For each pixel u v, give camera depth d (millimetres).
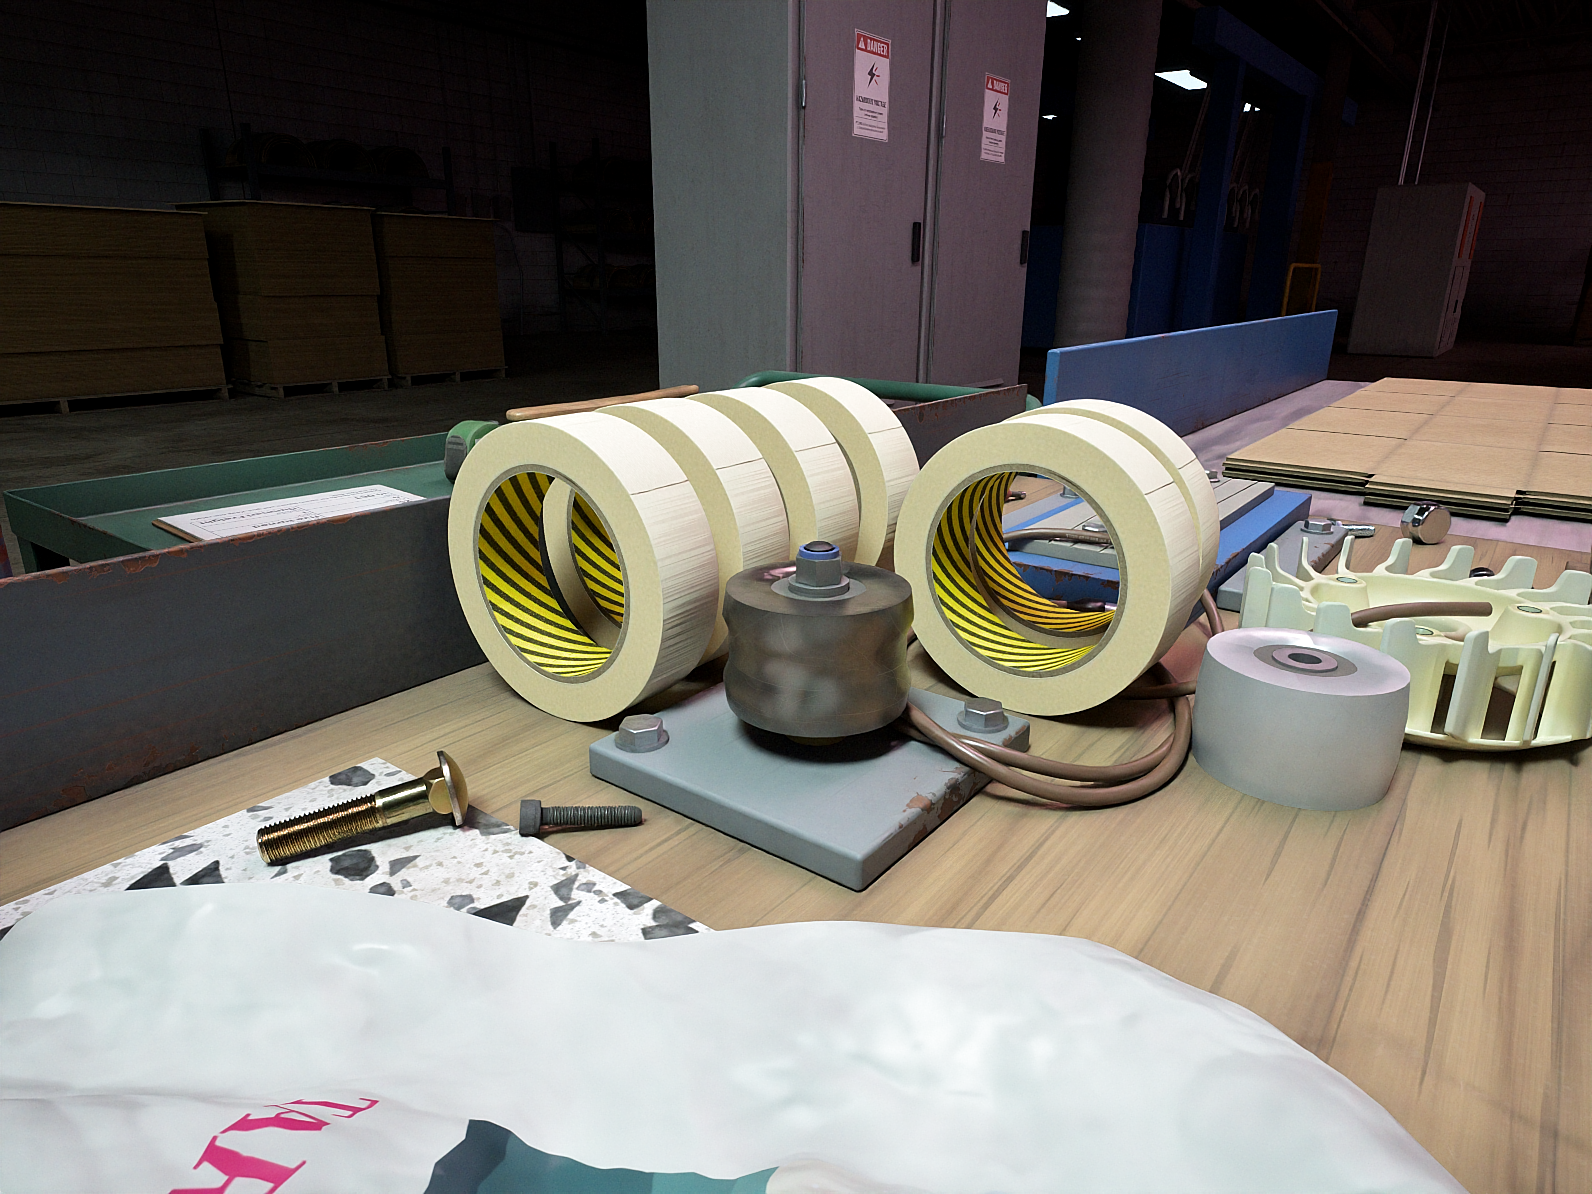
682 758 324
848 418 460
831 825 286
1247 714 323
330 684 376
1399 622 342
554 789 328
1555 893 280
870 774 315
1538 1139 201
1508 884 284
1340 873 287
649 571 332
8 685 296
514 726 372
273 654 356
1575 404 1312
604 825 307
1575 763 354
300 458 1122
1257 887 280
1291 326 1490
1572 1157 197
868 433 456
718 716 354
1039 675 378
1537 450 976
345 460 1164
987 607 419
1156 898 275
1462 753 360
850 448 463
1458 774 345
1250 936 260
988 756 324
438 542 401
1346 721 310
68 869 284
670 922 260
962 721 349
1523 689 353
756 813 292
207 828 301
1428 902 275
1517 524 772
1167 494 350
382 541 382
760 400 427
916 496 394
